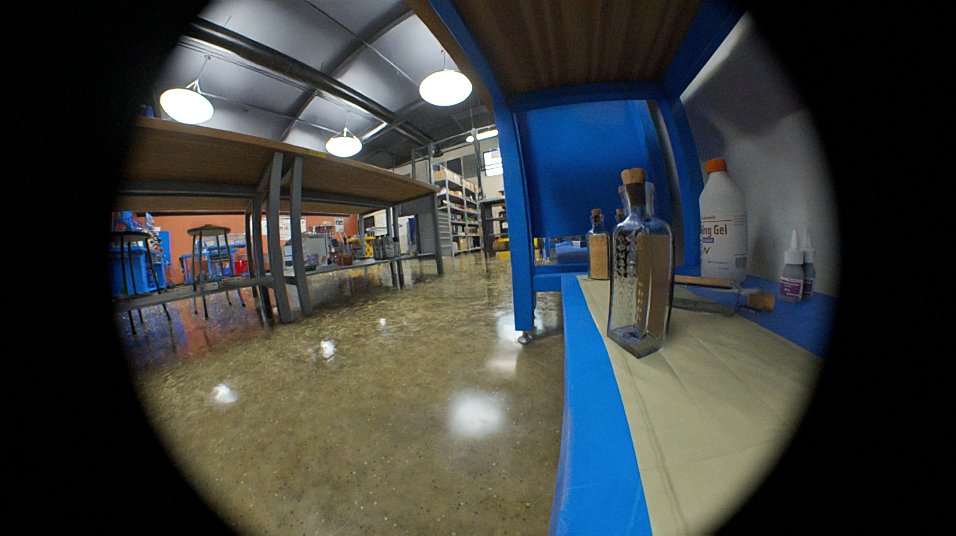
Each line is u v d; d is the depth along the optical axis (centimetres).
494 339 56.0
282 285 68.9
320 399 27.8
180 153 25.4
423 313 84.3
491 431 23.8
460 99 307.5
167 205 42.9
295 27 124.4
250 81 168.6
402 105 437.0
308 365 39.1
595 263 34.8
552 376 35.4
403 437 22.4
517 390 33.0
